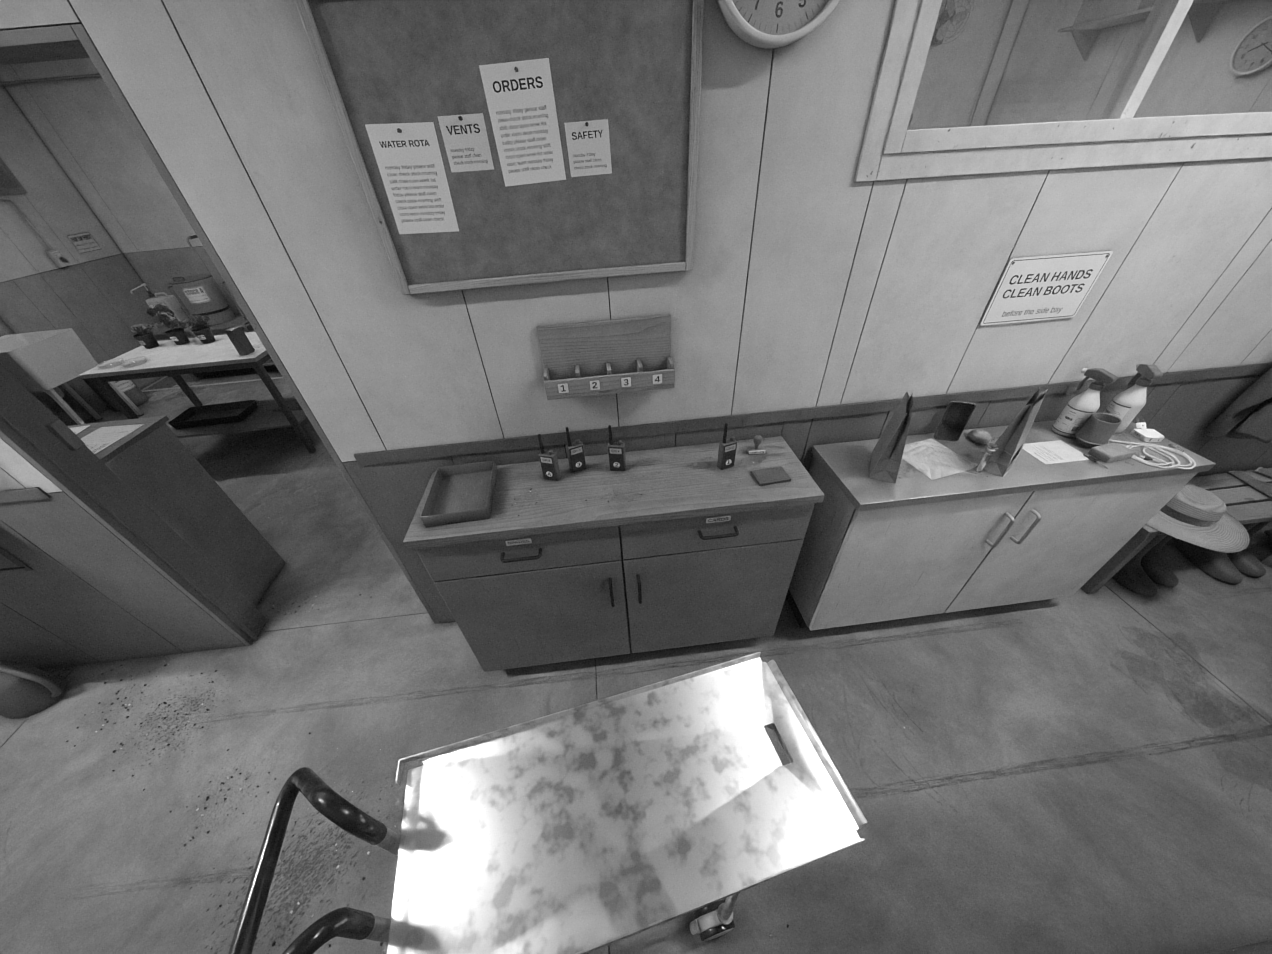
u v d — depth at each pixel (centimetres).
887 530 146.4
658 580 150.7
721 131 99.0
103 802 155.2
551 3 82.5
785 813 70.5
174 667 197.5
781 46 90.2
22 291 374.3
